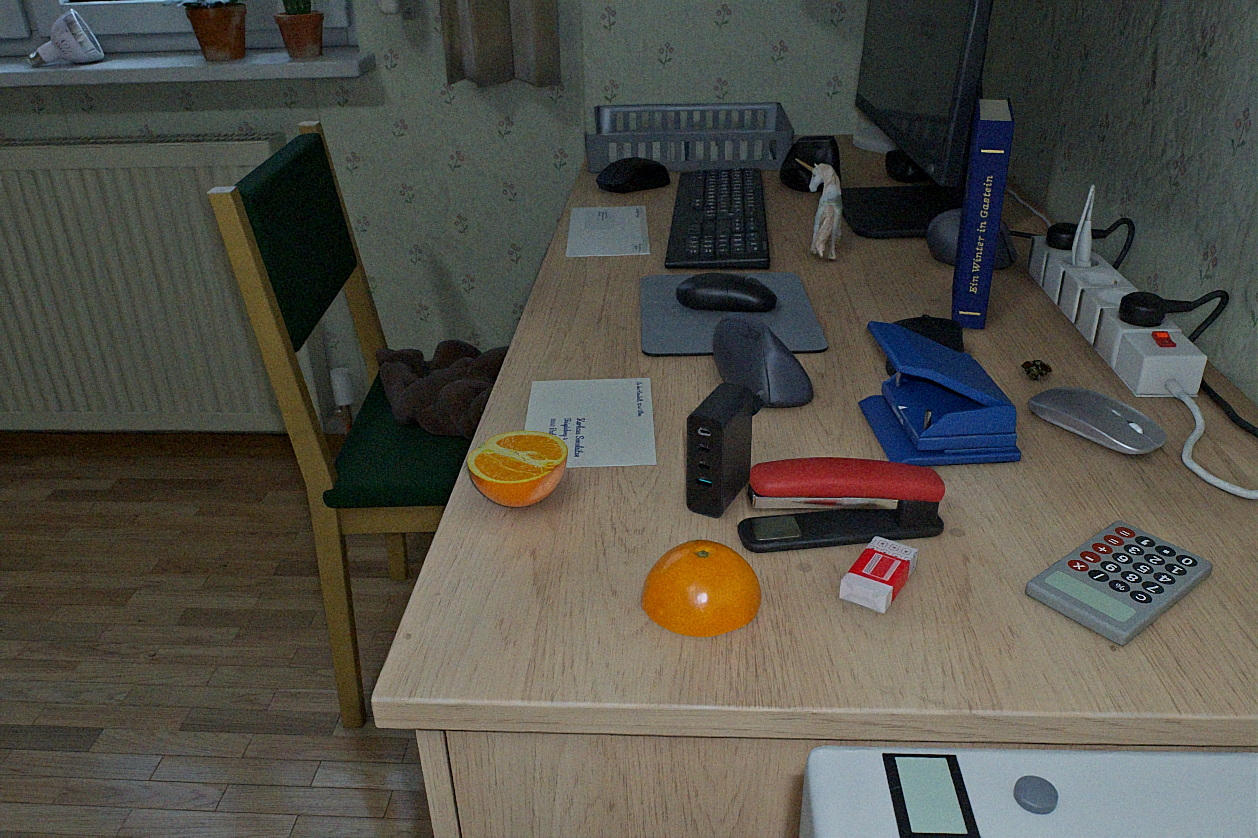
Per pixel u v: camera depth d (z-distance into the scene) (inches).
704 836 25.19
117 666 67.05
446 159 78.24
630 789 24.54
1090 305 39.51
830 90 74.05
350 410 86.02
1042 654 23.79
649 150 64.56
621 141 64.33
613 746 23.88
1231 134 36.59
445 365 61.71
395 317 84.90
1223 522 28.41
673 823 25.03
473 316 84.43
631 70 74.24
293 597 73.29
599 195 60.72
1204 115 38.55
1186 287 40.03
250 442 91.15
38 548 79.71
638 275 47.95
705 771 24.09
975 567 26.90
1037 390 36.09
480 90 75.58
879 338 32.24
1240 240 36.01
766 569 27.10
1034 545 27.71
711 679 23.39
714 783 24.27
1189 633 24.28
